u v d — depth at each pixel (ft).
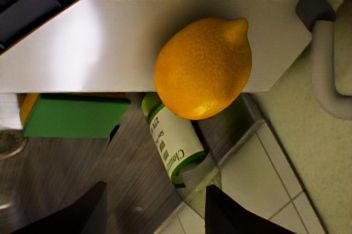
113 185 2.280
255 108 1.651
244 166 1.724
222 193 0.440
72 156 2.227
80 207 0.372
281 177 1.568
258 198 1.664
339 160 1.382
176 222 2.109
